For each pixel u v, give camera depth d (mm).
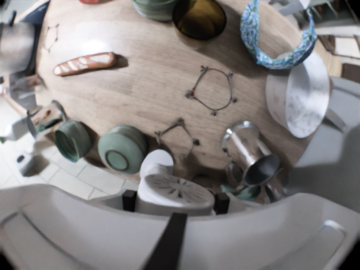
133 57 216
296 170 314
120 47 205
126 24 180
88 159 341
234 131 258
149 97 254
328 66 628
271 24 147
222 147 290
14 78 198
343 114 126
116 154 238
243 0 132
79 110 276
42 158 239
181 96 249
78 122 274
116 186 311
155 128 286
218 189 377
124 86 245
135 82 240
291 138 271
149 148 313
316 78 149
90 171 312
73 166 293
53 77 229
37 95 255
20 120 173
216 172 339
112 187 302
